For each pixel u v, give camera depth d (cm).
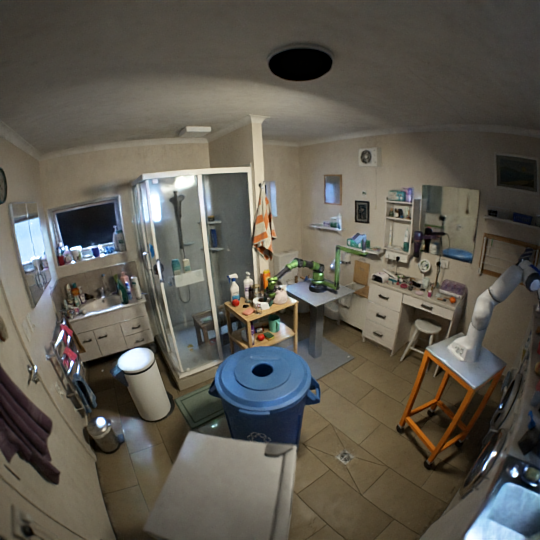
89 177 216.1
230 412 131.3
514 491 32.1
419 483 110.6
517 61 41.5
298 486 129.0
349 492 118.9
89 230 249.5
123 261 258.0
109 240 270.9
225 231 286.5
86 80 80.9
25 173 140.0
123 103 124.3
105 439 141.6
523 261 88.6
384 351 259.1
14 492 31.4
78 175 208.8
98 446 149.0
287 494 64.2
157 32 61.5
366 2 46.6
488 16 27.7
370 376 225.1
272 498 63.1
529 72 42.8
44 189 190.7
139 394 172.2
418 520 83.5
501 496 36.2
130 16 47.2
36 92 69.4
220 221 291.4
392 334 242.5
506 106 91.1
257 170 215.2
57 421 106.9
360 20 58.3
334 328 315.7
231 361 155.0
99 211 245.9
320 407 196.6
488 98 92.4
